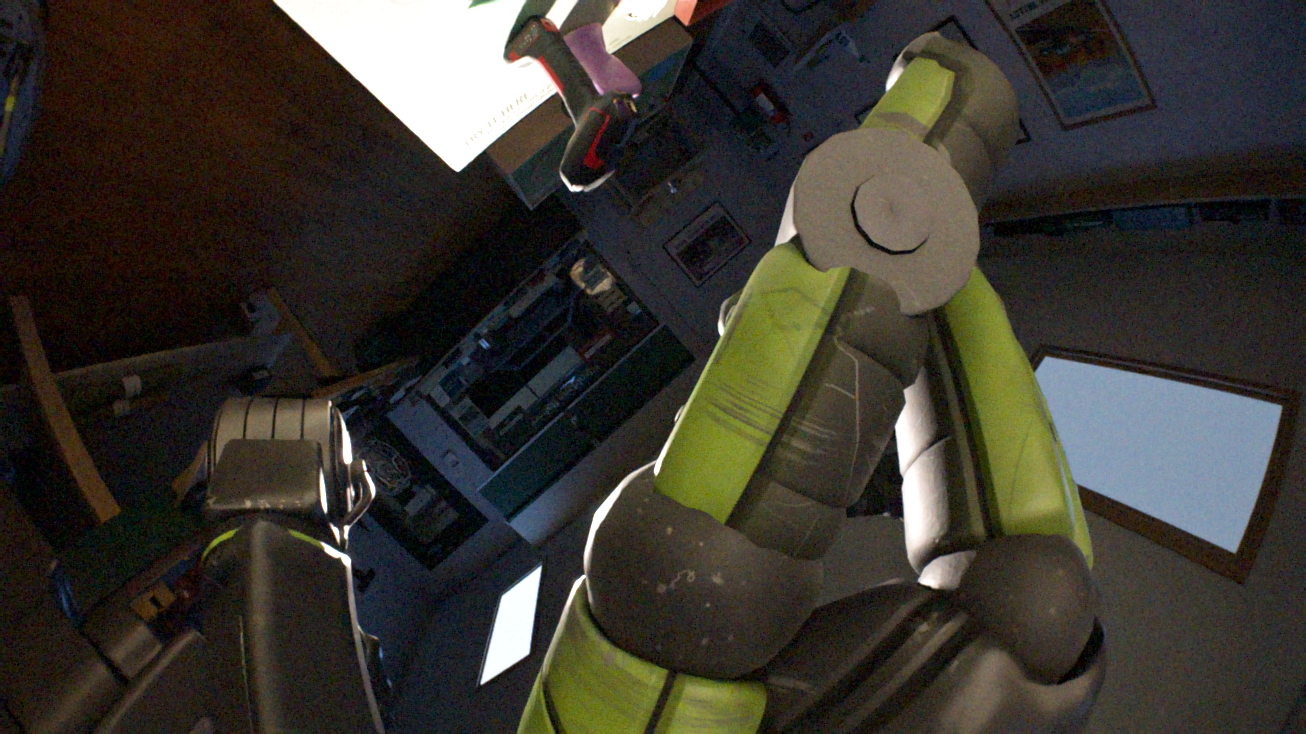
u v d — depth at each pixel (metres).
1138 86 0.879
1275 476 0.372
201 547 0.618
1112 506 0.884
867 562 1.584
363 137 1.396
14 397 0.281
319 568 0.131
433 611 4.702
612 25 0.509
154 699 0.113
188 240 0.925
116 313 0.751
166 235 0.813
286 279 1.692
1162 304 1.115
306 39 0.783
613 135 0.410
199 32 0.470
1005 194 2.041
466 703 2.534
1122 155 1.172
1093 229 1.591
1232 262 0.802
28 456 0.310
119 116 0.410
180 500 0.584
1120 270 1.443
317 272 1.916
